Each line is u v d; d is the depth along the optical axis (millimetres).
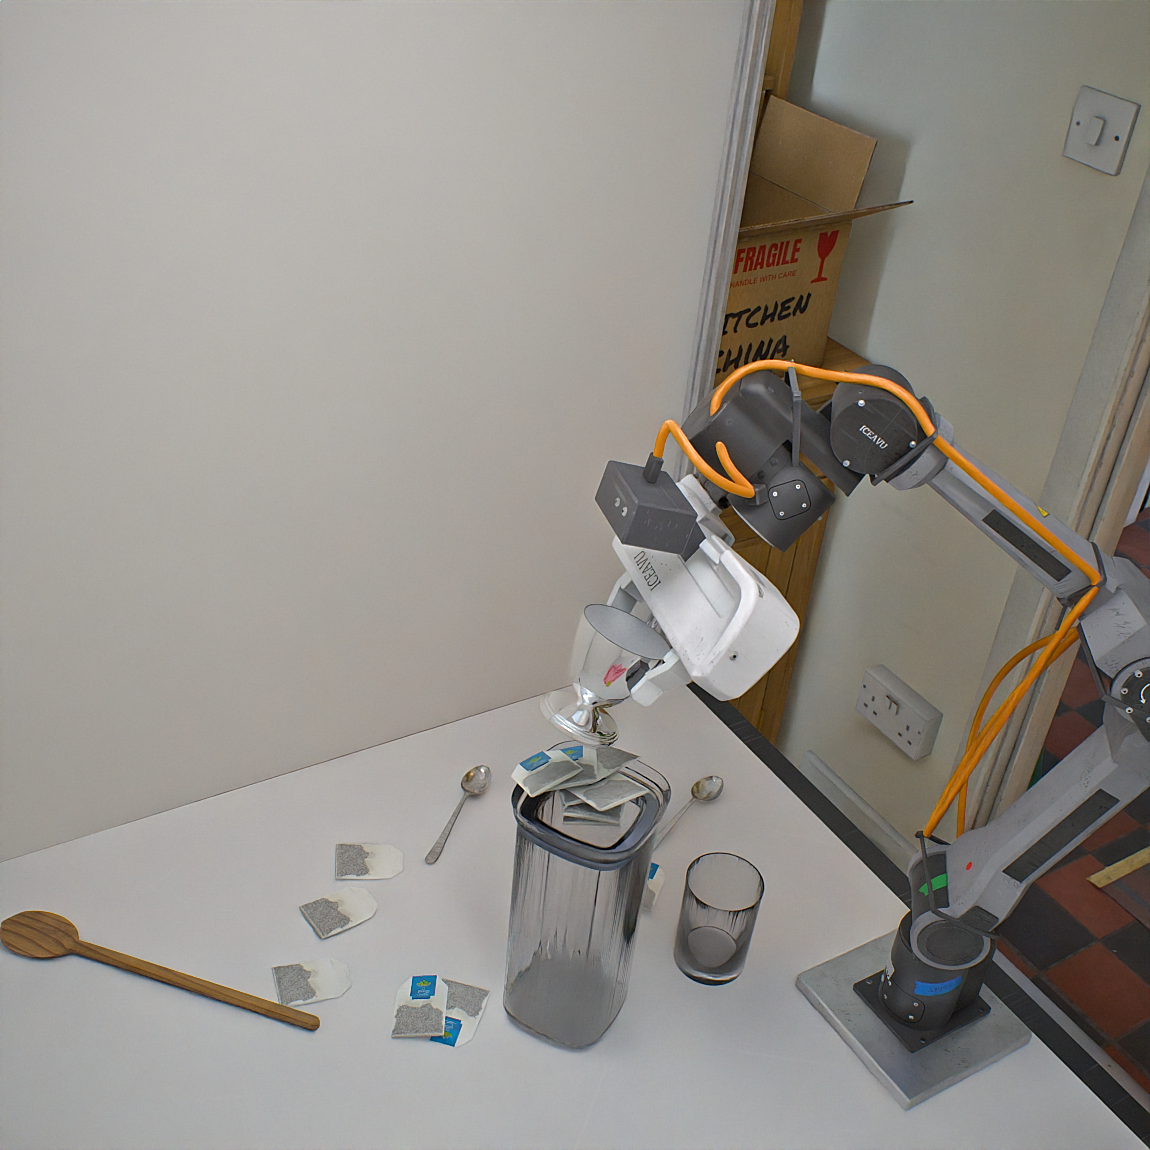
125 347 1070
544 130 1164
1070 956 2319
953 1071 1159
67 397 1067
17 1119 1061
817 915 1309
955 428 2026
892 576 2216
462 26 1077
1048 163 1781
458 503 1331
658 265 1306
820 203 1992
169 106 992
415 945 1235
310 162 1070
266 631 1291
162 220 1033
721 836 1384
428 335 1211
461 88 1104
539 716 1511
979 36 1825
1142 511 3600
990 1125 1136
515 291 1235
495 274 1214
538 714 1514
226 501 1192
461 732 1477
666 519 906
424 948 1233
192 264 1063
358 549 1297
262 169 1053
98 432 1096
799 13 1998
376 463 1255
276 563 1255
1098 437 1798
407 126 1097
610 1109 1116
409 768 1424
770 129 2054
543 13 1107
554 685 1546
